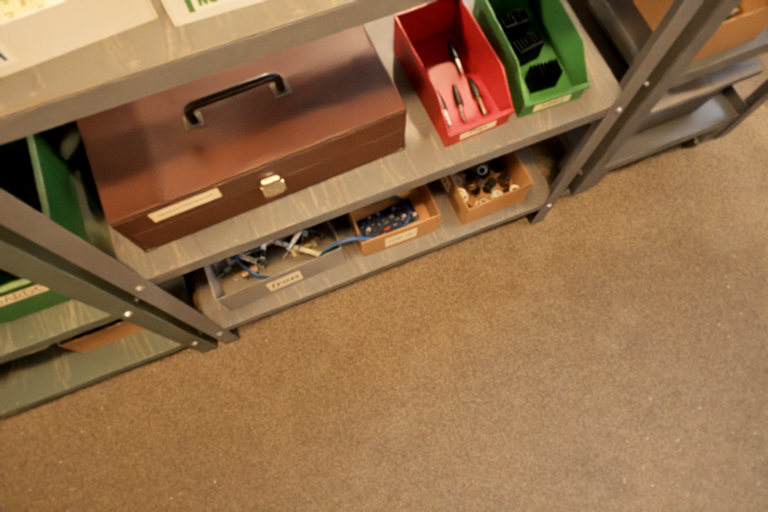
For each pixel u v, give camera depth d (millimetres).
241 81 723
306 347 1229
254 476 1148
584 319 1250
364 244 1091
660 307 1258
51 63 415
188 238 776
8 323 820
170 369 1214
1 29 378
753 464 1157
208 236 777
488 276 1280
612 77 858
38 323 820
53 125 431
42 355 1103
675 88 1047
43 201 738
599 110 840
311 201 794
